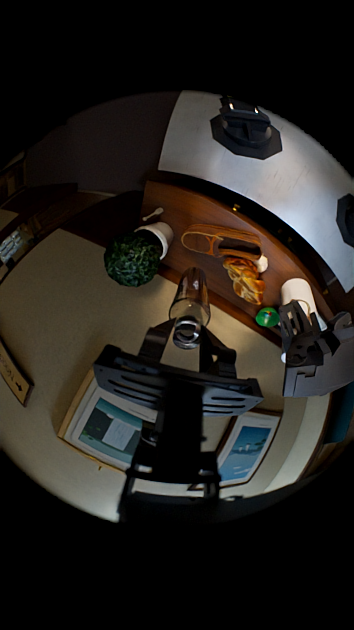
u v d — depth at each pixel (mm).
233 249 415
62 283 459
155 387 92
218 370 114
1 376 190
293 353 120
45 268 458
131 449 271
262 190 246
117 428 299
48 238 531
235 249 413
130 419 325
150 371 104
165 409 81
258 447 332
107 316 463
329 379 67
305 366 93
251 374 510
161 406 101
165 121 299
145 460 51
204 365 154
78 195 1184
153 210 425
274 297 492
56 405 270
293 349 128
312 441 222
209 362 158
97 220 677
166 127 366
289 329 191
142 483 196
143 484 194
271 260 385
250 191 269
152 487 190
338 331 78
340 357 60
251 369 520
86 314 443
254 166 192
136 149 609
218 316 592
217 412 108
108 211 747
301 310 169
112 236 638
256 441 350
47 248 503
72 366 353
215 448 331
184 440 60
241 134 89
